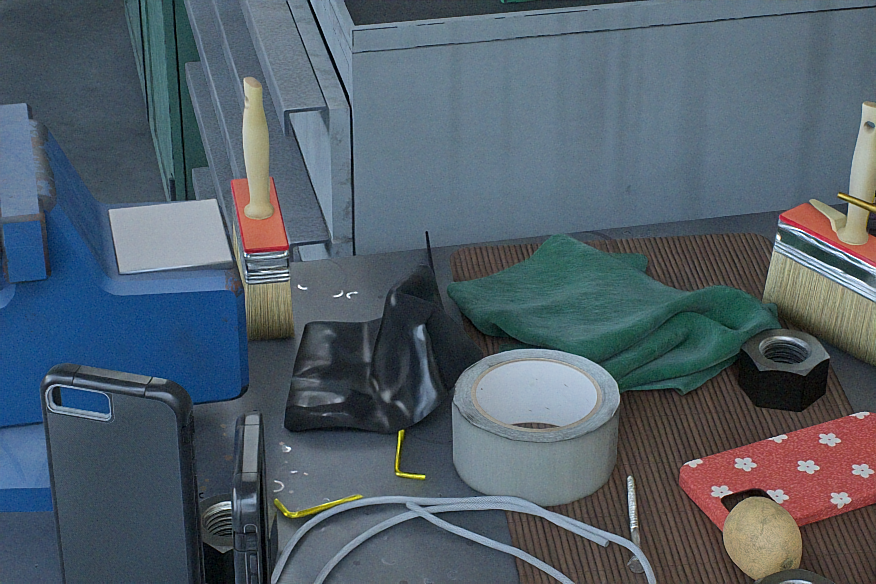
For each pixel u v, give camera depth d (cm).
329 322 147.1
